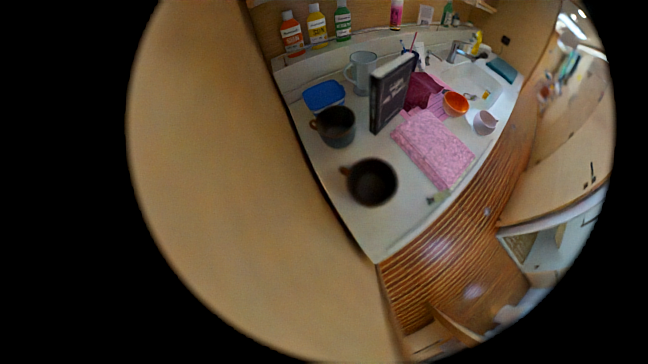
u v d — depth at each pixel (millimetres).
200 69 54
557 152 609
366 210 307
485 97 715
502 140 1447
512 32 728
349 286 99
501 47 907
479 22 960
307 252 95
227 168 64
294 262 67
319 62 468
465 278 611
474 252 757
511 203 900
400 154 395
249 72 194
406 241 252
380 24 641
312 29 405
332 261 124
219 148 63
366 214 302
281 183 148
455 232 903
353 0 473
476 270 635
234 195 58
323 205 299
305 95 419
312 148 398
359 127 445
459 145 395
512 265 522
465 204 1044
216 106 73
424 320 379
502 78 706
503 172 1194
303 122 450
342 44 490
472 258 724
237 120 105
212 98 69
